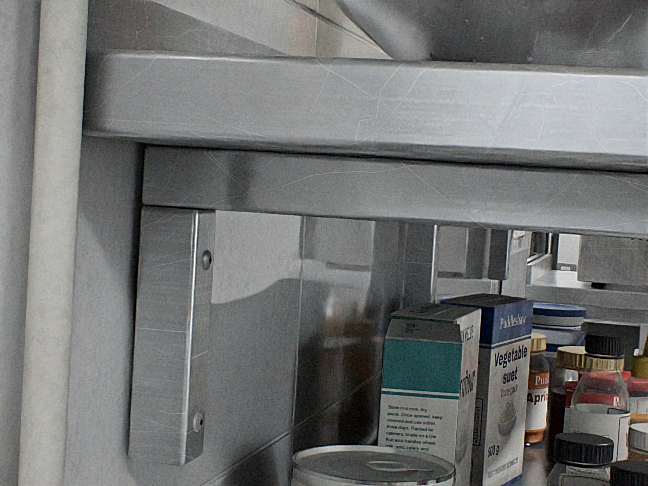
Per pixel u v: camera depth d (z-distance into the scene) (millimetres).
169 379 629
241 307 813
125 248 626
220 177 619
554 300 2661
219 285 768
